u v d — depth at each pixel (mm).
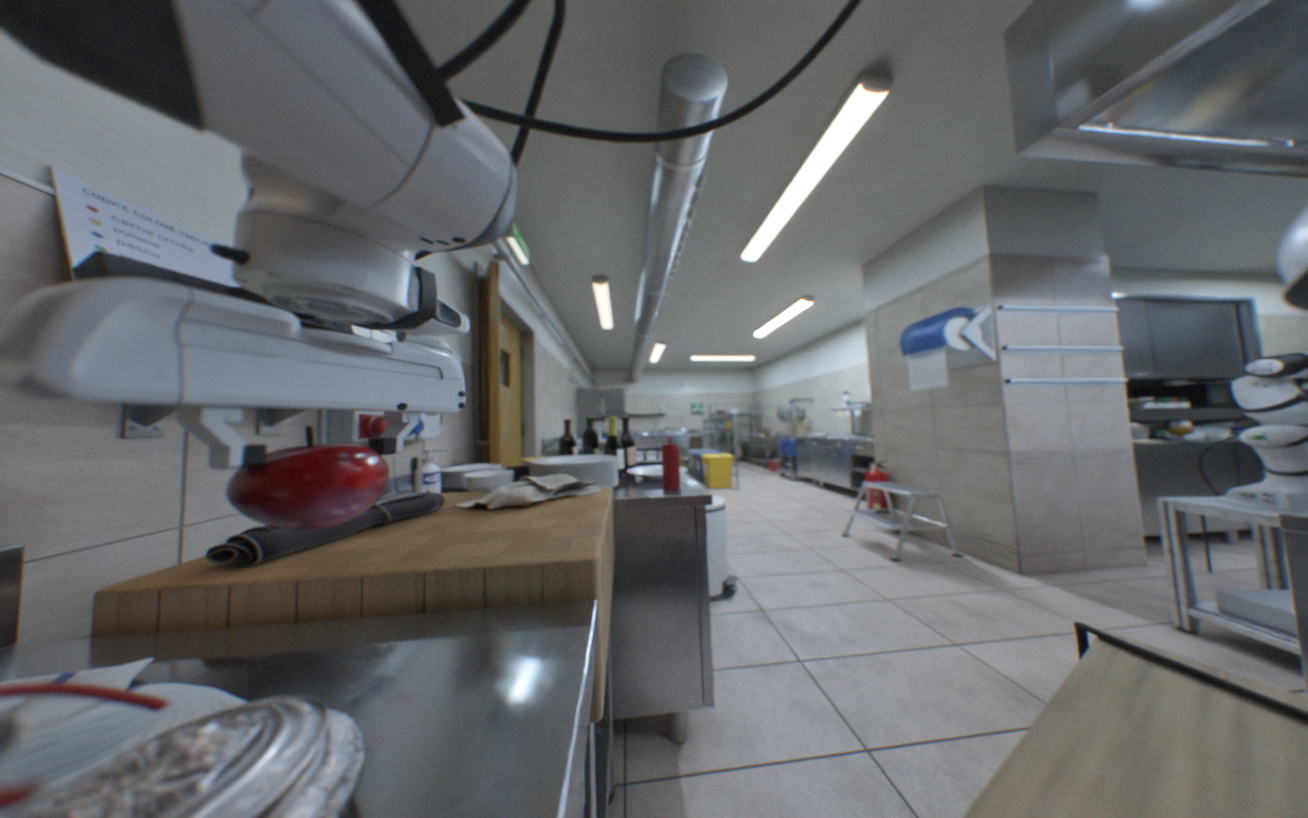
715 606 1461
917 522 2286
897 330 2404
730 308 3672
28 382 118
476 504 601
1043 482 1737
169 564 497
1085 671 233
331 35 119
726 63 1182
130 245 459
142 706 110
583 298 3301
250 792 124
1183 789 158
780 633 1263
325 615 326
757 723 886
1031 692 967
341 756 153
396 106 140
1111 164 1692
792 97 1310
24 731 174
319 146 138
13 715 191
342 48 122
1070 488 1752
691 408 7411
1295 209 2097
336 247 189
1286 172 965
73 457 414
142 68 105
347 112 132
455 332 288
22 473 378
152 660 262
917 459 2271
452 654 262
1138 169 1730
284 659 260
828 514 2889
